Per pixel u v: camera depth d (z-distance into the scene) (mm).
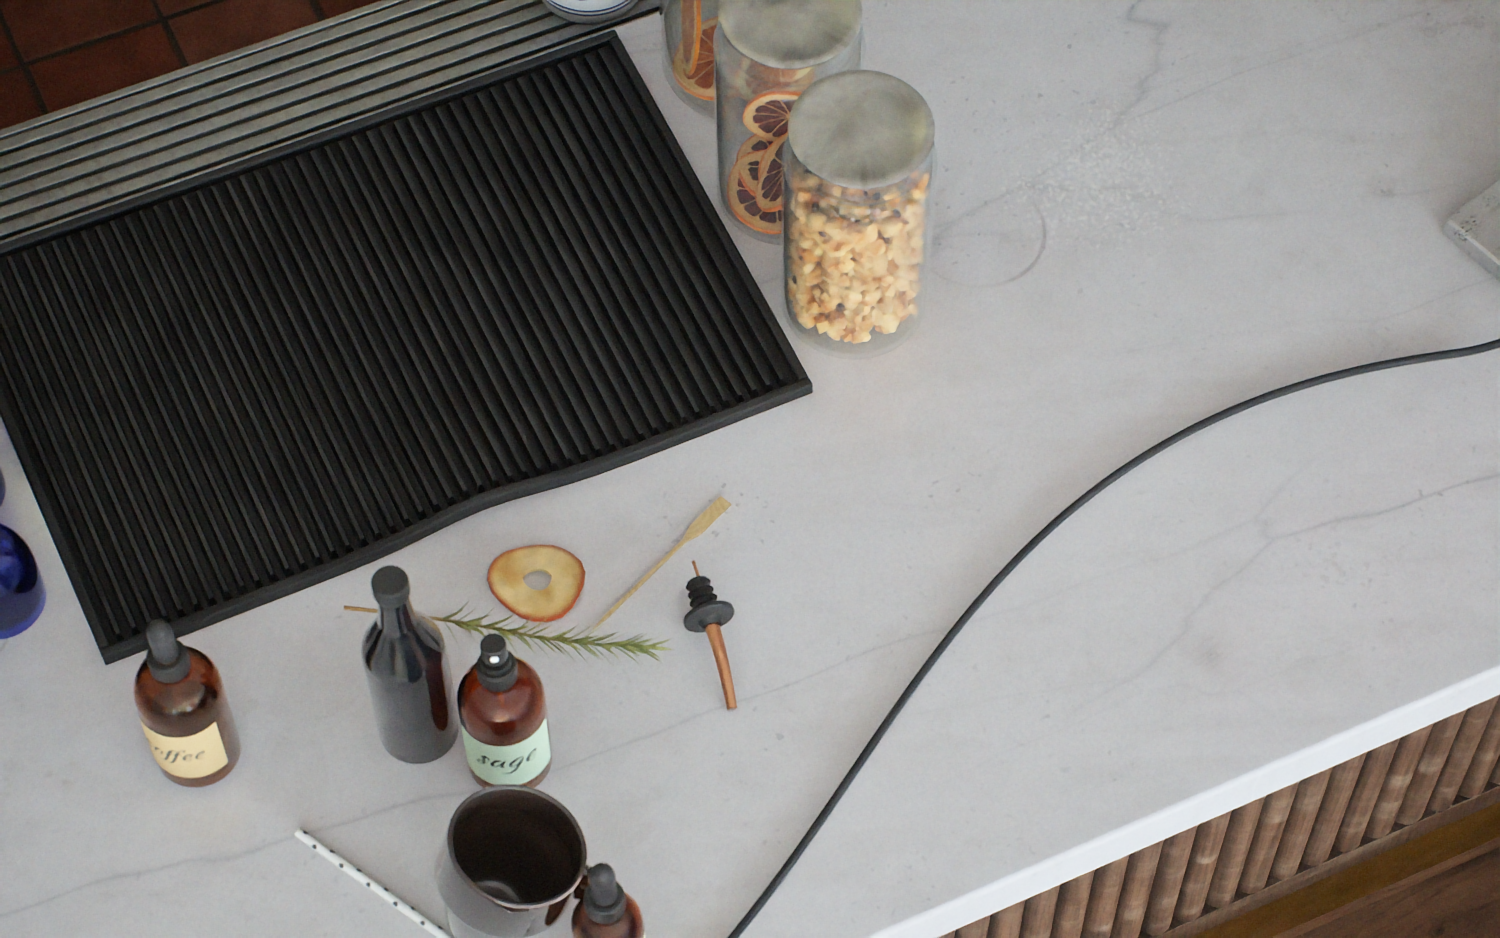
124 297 1967
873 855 1802
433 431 1913
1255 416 1950
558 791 1816
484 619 1869
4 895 1777
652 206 2003
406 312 1960
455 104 2046
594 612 1873
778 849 1802
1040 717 1846
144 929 1770
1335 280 2000
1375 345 1977
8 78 3398
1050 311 1984
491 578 1871
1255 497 1922
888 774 1826
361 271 1982
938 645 1861
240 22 3443
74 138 2041
